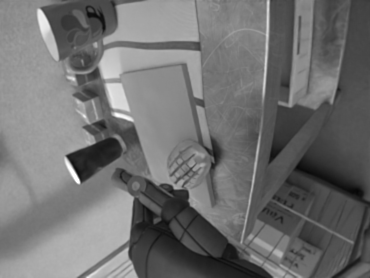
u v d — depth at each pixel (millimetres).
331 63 611
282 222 866
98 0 286
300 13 491
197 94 272
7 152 504
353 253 620
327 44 591
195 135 299
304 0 498
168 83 288
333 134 927
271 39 177
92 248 859
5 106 463
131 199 928
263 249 965
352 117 822
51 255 715
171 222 169
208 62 237
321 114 624
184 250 150
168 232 164
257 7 165
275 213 913
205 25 214
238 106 236
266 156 271
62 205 691
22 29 423
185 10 220
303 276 958
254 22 175
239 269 137
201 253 148
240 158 270
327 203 925
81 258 831
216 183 331
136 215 192
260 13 167
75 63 447
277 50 193
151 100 337
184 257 147
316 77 673
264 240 930
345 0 481
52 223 681
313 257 1034
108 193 824
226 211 346
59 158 630
